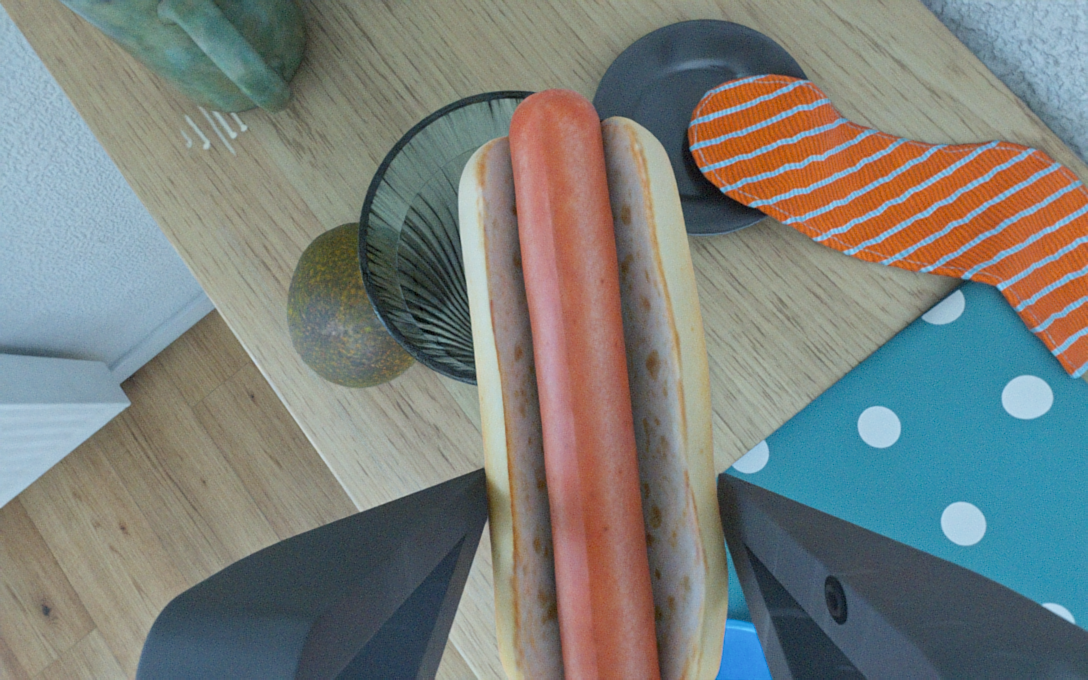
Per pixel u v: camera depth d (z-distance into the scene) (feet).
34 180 2.384
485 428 0.426
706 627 0.378
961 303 1.015
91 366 3.392
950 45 1.091
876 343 1.049
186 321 3.884
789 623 0.345
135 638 3.793
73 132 2.323
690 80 1.112
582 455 0.384
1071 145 1.111
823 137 1.036
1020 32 1.053
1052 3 0.979
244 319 1.167
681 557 0.399
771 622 0.348
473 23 1.187
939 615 0.229
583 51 1.159
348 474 1.115
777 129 1.033
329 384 1.137
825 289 1.067
